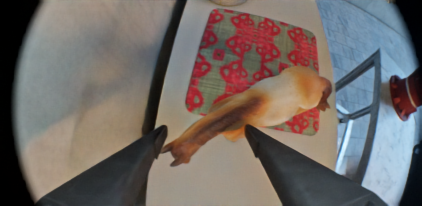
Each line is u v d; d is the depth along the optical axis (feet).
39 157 0.266
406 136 1.441
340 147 3.477
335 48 4.673
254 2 1.194
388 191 1.254
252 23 1.125
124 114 0.764
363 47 4.822
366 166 1.369
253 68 1.031
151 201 0.823
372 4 4.911
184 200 0.834
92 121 0.519
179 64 1.031
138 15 0.725
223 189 0.857
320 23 1.180
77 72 0.411
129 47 0.716
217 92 0.985
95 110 0.533
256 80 1.011
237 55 1.051
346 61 4.571
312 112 0.972
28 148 0.229
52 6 0.239
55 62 0.310
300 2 1.233
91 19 0.415
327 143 0.931
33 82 0.242
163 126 0.492
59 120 0.352
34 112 0.254
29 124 0.237
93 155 0.526
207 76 1.008
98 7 0.429
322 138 0.939
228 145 0.918
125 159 0.284
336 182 0.206
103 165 0.252
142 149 0.334
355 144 3.883
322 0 5.315
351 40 4.848
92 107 0.513
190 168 0.881
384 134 1.444
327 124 0.962
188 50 1.058
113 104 0.656
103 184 0.201
